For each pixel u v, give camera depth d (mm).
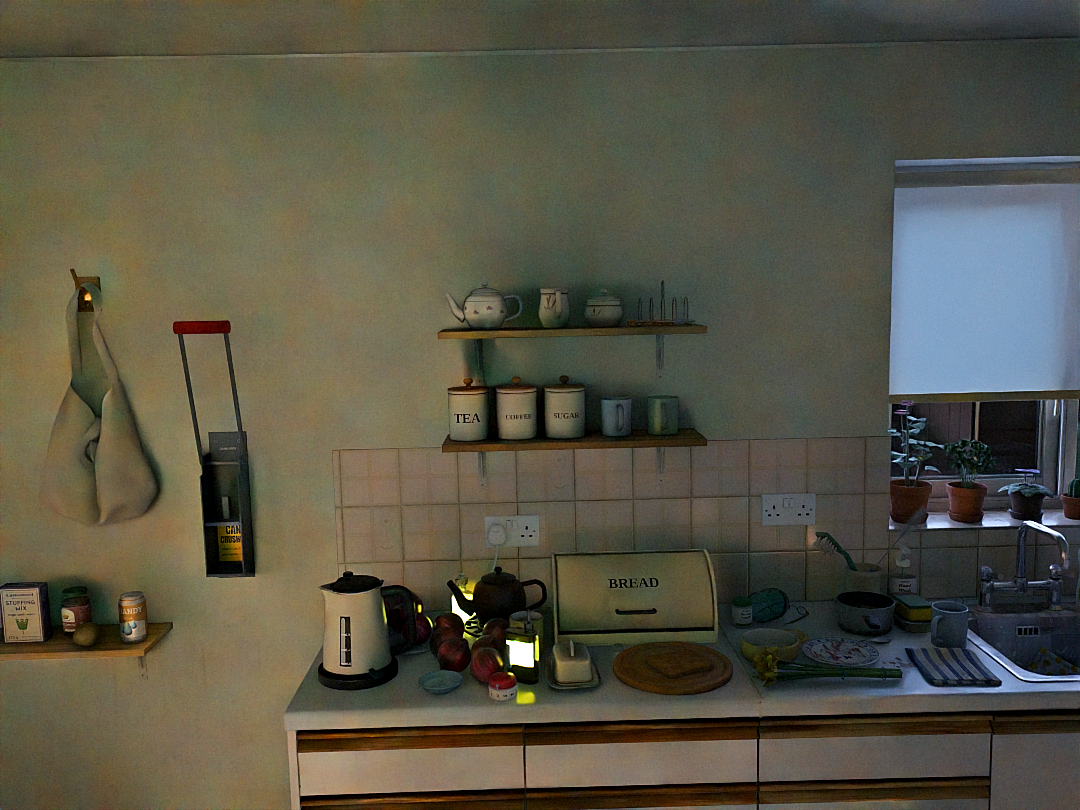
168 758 2655
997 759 2055
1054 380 2716
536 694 2061
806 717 2042
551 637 2394
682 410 2555
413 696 2065
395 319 2510
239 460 2476
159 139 2441
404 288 2500
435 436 2552
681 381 2545
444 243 2487
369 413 2541
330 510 2573
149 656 2616
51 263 2476
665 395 2493
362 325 2511
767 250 2504
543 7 2057
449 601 2604
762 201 2488
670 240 2497
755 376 2547
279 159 2453
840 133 2469
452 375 2532
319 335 2512
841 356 2544
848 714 2052
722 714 2014
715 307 2521
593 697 2040
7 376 2511
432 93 2438
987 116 2471
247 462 2544
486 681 2110
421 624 2337
